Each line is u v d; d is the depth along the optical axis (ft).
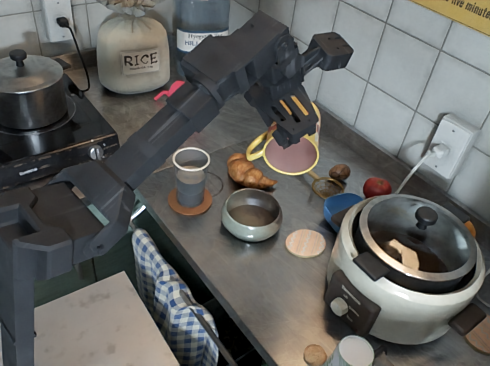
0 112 3.468
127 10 3.927
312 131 2.006
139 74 4.306
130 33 4.078
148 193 3.477
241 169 3.554
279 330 2.723
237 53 1.674
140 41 4.129
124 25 4.076
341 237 2.676
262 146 4.054
